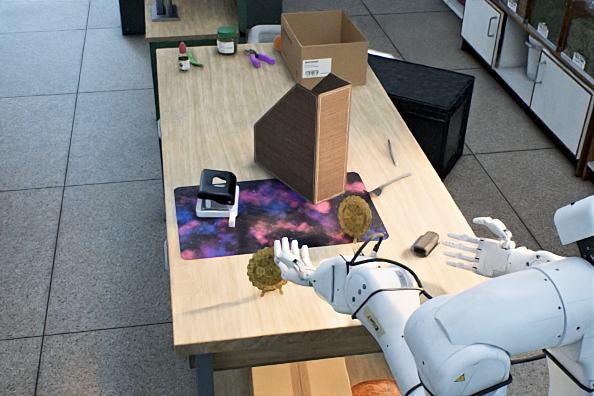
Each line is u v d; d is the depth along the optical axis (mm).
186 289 1622
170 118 2266
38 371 2574
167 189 1945
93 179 3583
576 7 3554
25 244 3160
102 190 3505
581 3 3547
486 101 4302
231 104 2347
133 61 4719
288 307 1578
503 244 1555
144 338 2709
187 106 2333
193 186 1955
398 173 2020
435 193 1941
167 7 2968
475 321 864
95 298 2885
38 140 3886
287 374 2039
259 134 1984
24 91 4356
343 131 1822
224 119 2265
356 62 2416
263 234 1786
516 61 4419
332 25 2648
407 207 1887
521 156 3795
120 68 4631
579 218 913
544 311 871
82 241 3181
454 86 3480
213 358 1633
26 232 3230
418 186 1968
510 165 3722
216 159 2072
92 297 2889
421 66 3662
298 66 2413
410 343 927
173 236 1779
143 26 5059
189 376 2562
